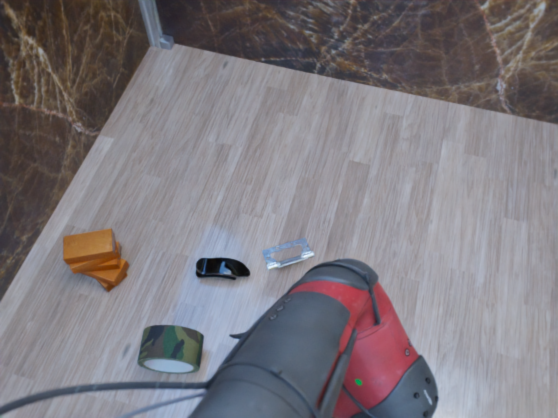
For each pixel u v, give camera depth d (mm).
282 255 1154
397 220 1199
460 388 1015
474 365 1037
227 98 1385
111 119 1348
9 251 1088
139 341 1059
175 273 1133
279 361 391
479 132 1327
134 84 1408
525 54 1198
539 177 1259
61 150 1179
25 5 958
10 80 967
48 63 1061
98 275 1077
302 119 1349
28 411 994
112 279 1073
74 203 1222
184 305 1097
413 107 1369
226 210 1212
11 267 1108
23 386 1017
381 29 1250
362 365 549
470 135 1322
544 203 1223
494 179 1256
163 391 1011
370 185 1247
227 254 1155
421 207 1217
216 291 1112
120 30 1302
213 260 1108
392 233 1182
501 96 1315
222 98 1385
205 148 1302
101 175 1261
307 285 507
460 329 1072
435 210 1213
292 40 1354
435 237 1178
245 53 1439
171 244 1168
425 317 1085
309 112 1361
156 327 964
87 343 1058
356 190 1240
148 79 1418
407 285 1120
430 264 1144
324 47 1343
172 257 1152
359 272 528
